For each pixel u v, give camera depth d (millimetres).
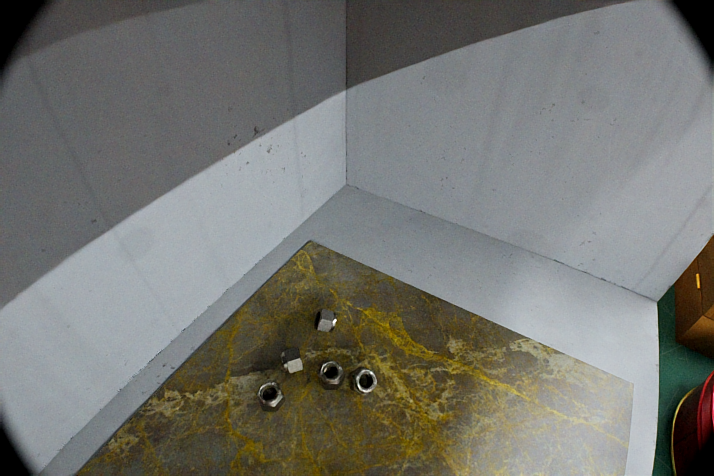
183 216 270
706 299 304
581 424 259
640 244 329
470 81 327
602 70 262
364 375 290
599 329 328
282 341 312
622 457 238
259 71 281
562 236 372
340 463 241
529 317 338
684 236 299
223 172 290
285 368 278
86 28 159
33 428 205
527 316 339
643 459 237
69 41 154
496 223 407
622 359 303
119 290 241
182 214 269
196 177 267
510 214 391
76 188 190
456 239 419
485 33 293
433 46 324
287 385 282
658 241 316
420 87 356
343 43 365
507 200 382
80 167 187
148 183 232
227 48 244
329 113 394
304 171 395
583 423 260
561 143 316
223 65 248
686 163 264
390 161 433
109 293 235
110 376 258
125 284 244
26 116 151
